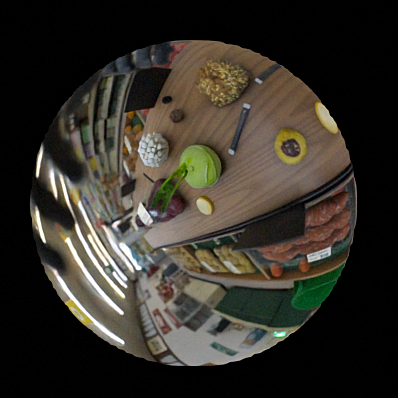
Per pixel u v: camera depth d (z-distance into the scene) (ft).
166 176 1.448
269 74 0.264
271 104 0.419
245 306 5.645
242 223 0.999
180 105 0.800
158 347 5.072
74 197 15.746
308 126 0.333
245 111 0.537
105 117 6.002
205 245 2.835
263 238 0.610
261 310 4.457
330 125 0.169
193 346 4.847
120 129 8.451
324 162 0.355
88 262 13.377
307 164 0.456
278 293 4.742
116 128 7.894
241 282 7.795
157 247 3.824
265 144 0.593
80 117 4.606
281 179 0.628
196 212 1.408
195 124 0.832
